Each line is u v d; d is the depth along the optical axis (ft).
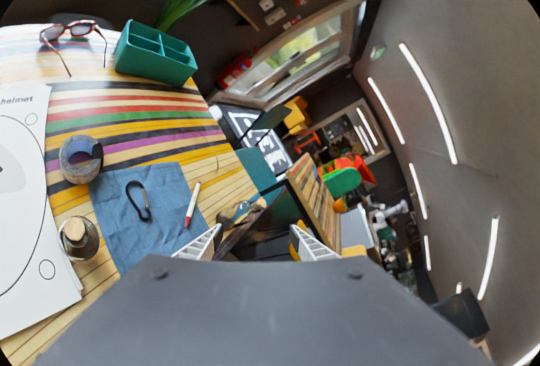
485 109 1.793
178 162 0.913
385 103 8.985
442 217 7.023
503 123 1.328
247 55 4.130
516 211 1.315
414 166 9.383
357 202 15.368
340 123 31.714
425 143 6.415
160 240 0.640
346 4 3.075
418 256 14.235
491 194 2.434
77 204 0.380
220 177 1.176
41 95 0.235
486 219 2.828
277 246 5.545
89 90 0.499
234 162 1.396
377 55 5.577
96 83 0.540
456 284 5.603
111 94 0.626
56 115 0.331
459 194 4.582
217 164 1.204
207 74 4.362
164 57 0.812
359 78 11.061
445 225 6.777
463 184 4.092
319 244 0.389
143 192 0.649
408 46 3.525
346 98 12.860
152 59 0.767
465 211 4.303
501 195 1.946
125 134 0.666
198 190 0.925
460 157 3.821
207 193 1.013
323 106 13.807
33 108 0.206
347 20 4.549
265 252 4.908
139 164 0.694
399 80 5.726
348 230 6.246
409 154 9.436
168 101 1.016
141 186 0.652
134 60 0.684
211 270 0.183
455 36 1.460
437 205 7.412
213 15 2.371
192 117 1.178
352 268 0.180
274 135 10.354
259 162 3.889
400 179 13.152
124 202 0.564
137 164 0.684
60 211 0.308
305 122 14.375
